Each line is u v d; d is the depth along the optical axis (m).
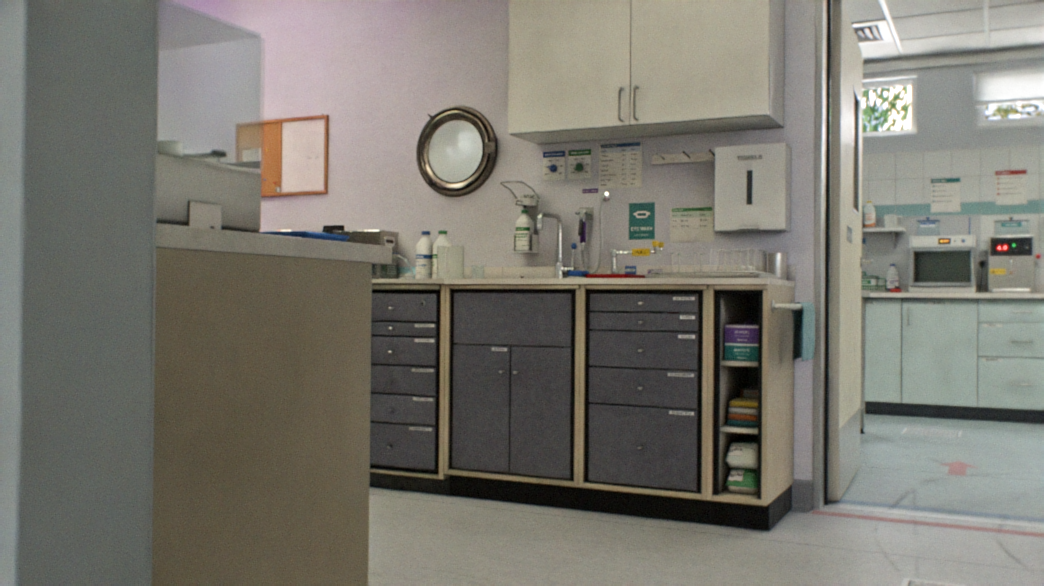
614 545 3.230
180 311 1.227
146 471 1.047
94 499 0.987
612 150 4.233
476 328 3.927
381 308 4.116
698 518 3.564
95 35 0.986
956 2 6.210
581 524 3.531
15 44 0.918
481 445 3.908
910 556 3.125
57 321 0.947
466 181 4.533
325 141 4.897
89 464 0.981
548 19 4.049
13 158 0.917
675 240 4.102
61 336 0.951
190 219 1.318
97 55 0.988
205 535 1.268
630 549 3.180
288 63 5.030
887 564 3.026
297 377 1.433
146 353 1.046
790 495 3.805
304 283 1.446
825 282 3.917
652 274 3.658
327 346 1.497
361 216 4.815
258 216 1.443
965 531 3.480
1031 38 7.027
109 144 1.002
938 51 7.409
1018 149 7.247
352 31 4.854
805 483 3.853
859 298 4.768
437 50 4.635
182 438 1.231
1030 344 6.680
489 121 4.506
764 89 3.651
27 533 0.919
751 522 3.479
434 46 4.643
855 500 4.014
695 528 3.486
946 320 6.915
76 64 0.966
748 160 3.849
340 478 1.528
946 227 7.456
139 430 1.038
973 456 5.222
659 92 3.832
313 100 4.955
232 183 1.394
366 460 1.590
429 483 4.072
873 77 7.705
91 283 0.983
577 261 4.302
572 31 4.000
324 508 1.492
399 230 4.716
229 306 1.305
